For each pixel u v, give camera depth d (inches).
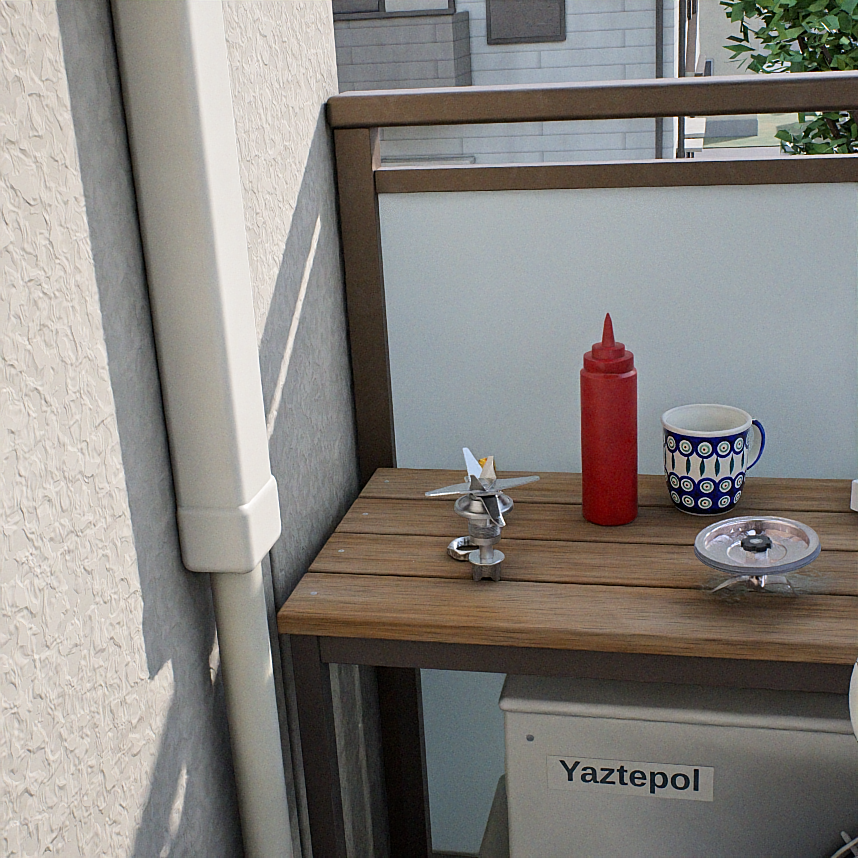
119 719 34.94
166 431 37.63
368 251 54.24
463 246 53.98
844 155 49.68
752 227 51.21
